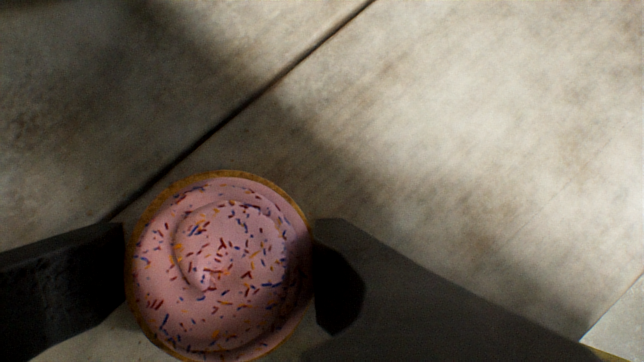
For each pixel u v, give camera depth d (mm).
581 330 155
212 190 118
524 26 176
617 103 170
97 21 181
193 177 135
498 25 177
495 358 57
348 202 165
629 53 173
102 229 126
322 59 176
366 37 177
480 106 171
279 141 170
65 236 120
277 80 182
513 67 173
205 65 176
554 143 167
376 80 173
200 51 177
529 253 160
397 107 171
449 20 178
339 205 164
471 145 168
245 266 106
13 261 101
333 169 167
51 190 168
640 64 173
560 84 172
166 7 181
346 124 170
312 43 179
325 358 58
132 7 182
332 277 106
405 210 164
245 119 171
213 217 108
